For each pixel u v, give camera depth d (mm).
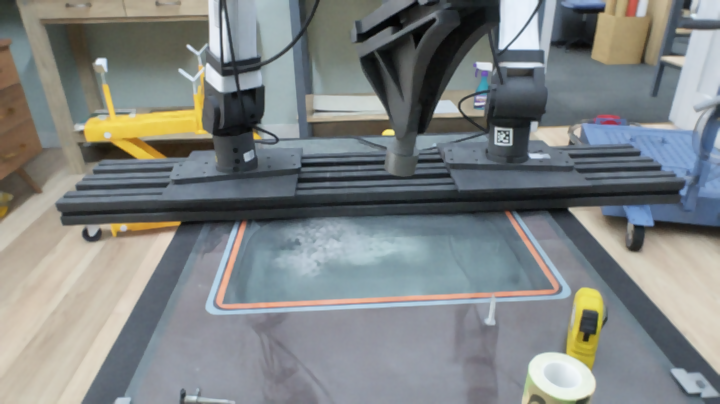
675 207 1853
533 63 722
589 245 683
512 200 761
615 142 2340
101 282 1721
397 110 434
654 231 1959
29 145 2216
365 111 2447
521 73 753
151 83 2803
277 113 2917
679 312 1527
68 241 1972
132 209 746
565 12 5453
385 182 770
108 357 510
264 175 782
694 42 2917
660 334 525
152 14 2251
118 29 2666
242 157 768
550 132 3017
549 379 428
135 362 503
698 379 468
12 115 2109
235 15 636
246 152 769
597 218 2060
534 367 414
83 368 1365
